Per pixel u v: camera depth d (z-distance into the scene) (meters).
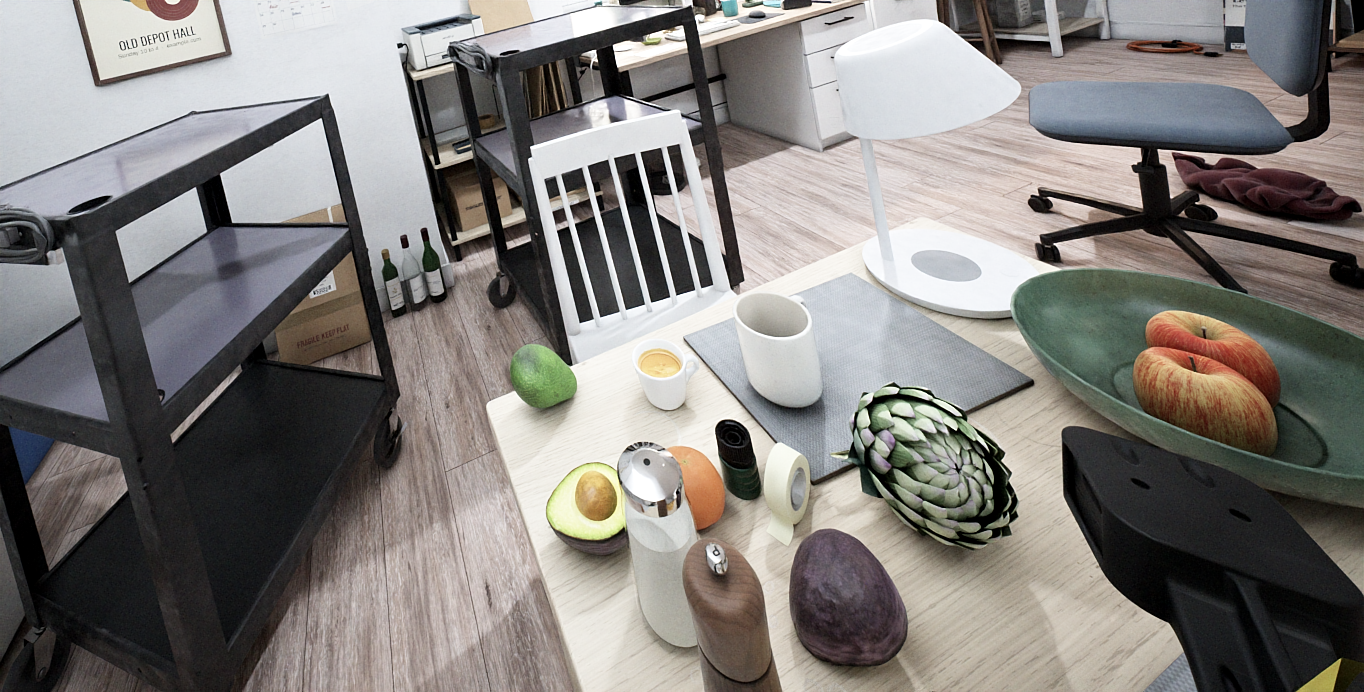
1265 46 1.342
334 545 1.243
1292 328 0.500
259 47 1.994
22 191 1.097
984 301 0.649
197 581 0.885
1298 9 1.203
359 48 2.084
